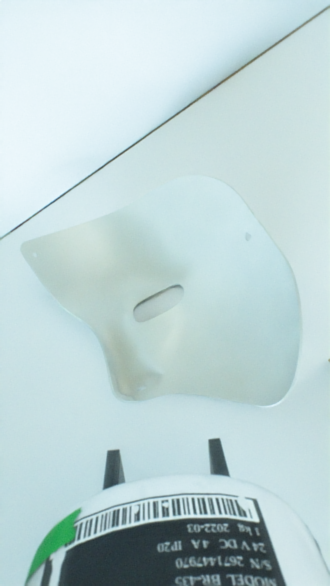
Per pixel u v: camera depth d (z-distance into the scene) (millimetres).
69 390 279
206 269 250
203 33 243
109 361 249
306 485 214
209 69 270
